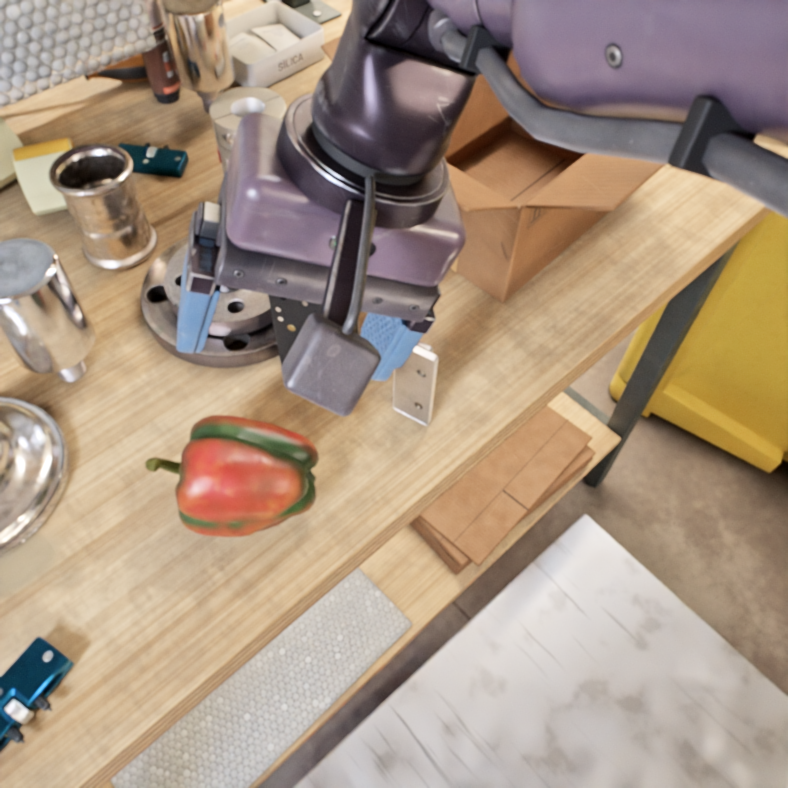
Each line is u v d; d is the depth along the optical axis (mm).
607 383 1662
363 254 222
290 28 832
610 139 124
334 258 241
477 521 1158
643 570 637
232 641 432
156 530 474
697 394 1504
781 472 1531
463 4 184
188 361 555
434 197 270
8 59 702
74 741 399
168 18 653
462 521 1158
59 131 727
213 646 431
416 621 1112
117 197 563
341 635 1094
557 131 137
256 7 882
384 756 545
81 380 545
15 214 653
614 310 597
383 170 254
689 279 650
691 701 573
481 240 568
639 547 1424
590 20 120
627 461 1540
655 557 1412
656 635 603
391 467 505
